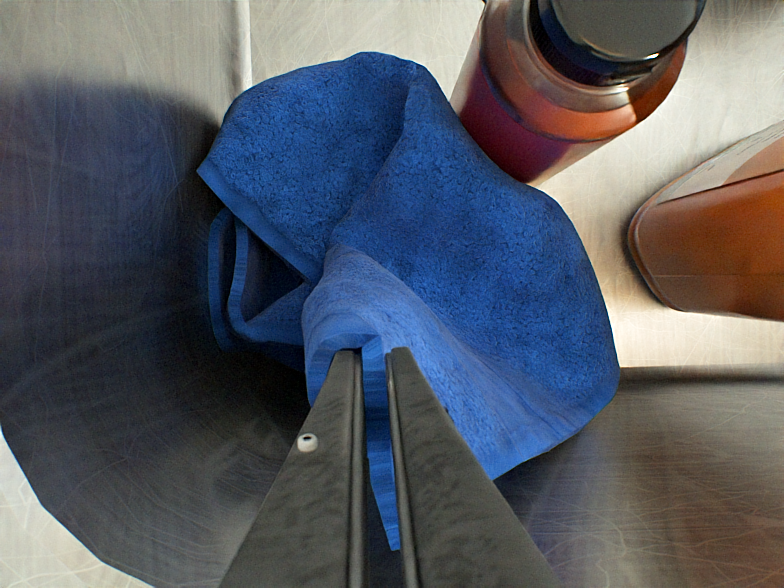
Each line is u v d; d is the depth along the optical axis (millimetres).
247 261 231
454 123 209
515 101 167
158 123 201
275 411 235
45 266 139
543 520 153
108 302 166
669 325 289
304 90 230
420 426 91
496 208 209
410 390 103
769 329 289
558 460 192
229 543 143
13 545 118
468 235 215
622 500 162
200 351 223
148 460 158
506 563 64
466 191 206
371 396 115
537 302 224
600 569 130
